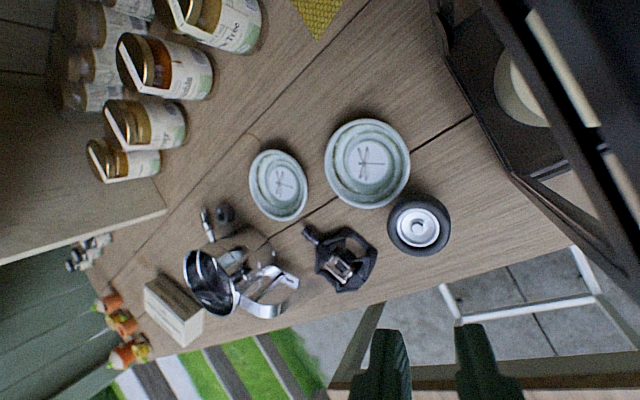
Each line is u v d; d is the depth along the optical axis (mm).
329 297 363
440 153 246
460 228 255
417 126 250
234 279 316
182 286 567
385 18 238
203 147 409
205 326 565
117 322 755
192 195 457
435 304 1178
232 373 1307
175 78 299
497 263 247
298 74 298
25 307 784
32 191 361
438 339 1217
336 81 277
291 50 293
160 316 551
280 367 1524
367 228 306
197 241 488
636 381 193
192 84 322
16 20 331
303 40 282
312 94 295
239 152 374
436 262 276
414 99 245
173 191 484
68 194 393
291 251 375
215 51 346
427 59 231
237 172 386
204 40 254
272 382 1984
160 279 574
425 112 243
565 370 230
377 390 76
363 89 266
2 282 771
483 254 251
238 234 372
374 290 324
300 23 279
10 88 395
